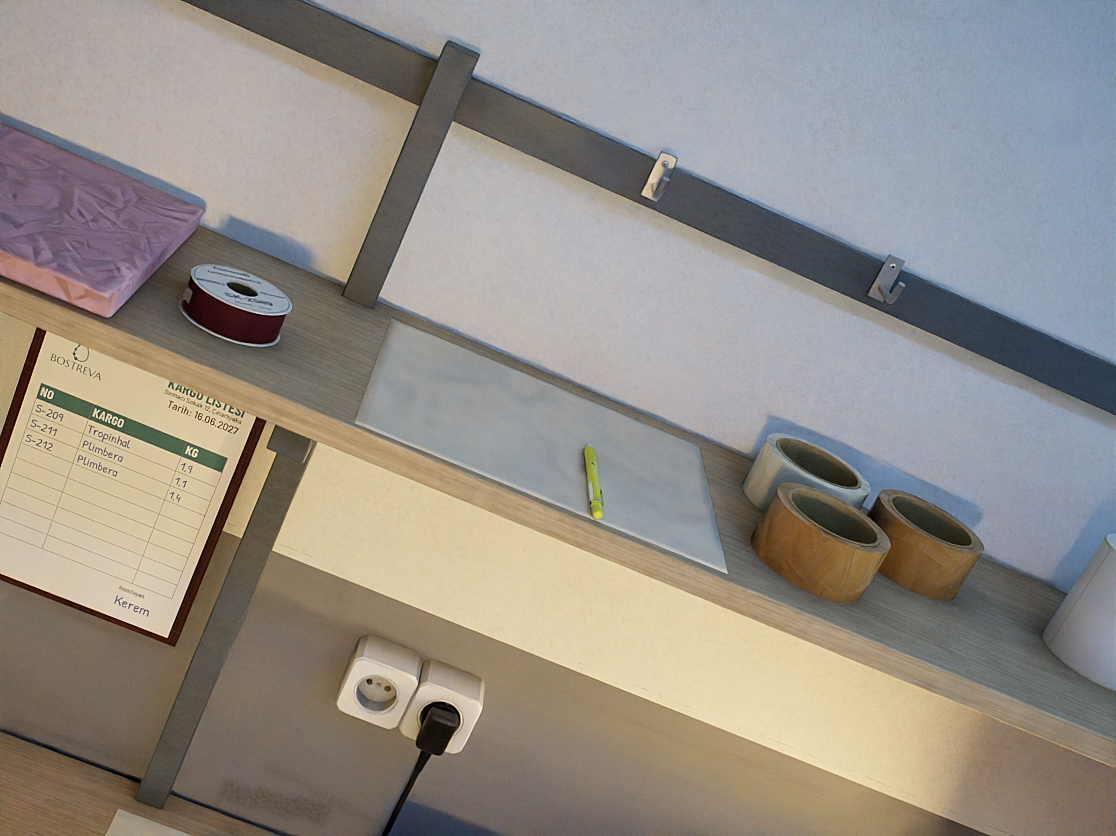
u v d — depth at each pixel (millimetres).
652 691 1482
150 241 1154
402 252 1325
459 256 1325
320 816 1544
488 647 1468
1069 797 1517
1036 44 1249
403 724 1448
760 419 1376
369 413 1094
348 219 1315
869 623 1143
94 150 1298
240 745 1515
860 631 1121
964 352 1348
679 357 1355
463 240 1320
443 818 1542
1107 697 1217
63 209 1137
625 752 1509
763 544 1166
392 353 1224
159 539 1403
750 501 1273
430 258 1327
